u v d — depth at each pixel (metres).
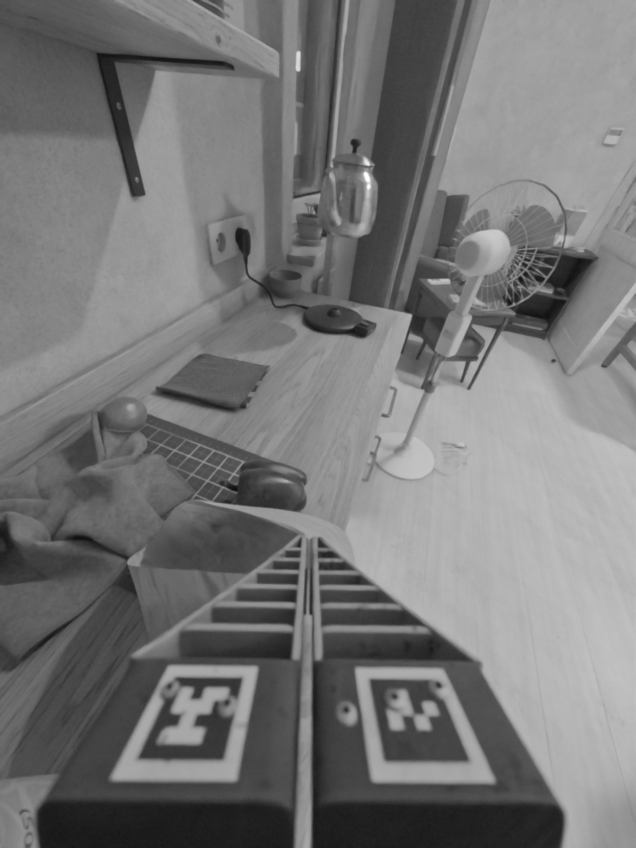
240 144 0.682
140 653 0.065
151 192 0.512
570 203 2.576
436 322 2.191
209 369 0.607
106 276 0.481
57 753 0.231
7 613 0.281
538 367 2.572
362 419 0.548
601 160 2.376
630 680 1.015
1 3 0.243
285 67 0.754
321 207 0.647
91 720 0.245
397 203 0.812
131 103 0.442
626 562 1.327
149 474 0.413
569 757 0.868
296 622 0.076
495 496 1.531
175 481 0.411
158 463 0.428
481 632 1.081
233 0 0.551
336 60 1.213
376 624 0.084
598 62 2.110
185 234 0.607
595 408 2.190
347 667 0.062
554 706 0.948
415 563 1.244
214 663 0.063
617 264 2.287
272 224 0.912
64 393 0.454
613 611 1.172
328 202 0.593
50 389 0.445
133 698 0.055
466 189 2.739
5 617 0.279
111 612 0.301
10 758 0.228
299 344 0.732
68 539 0.318
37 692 0.255
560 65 2.169
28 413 0.415
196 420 0.510
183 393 0.537
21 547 0.300
